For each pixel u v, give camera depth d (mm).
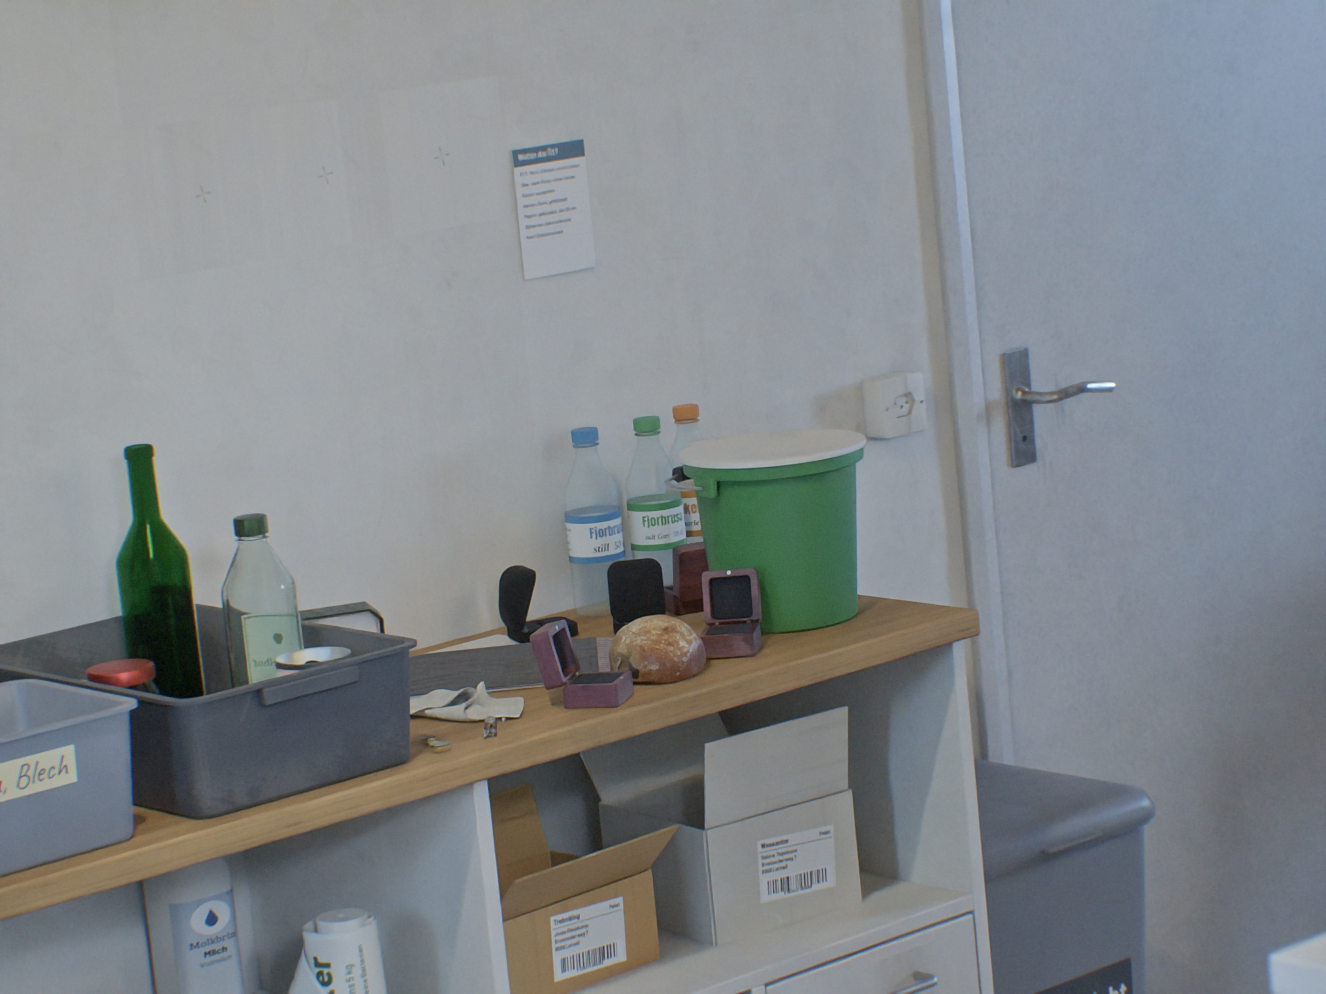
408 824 3914
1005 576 4930
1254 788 5276
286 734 3667
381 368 4262
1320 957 1660
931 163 4788
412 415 4294
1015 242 4900
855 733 4388
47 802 3506
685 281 4542
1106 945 4591
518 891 3955
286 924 4124
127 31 4019
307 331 4193
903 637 4160
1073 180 4961
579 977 4074
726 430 4600
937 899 4279
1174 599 5143
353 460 4245
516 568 4283
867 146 4718
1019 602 4950
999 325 4892
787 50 4622
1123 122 5015
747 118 4587
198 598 4125
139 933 4082
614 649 4038
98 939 4049
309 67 4171
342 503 4240
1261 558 5252
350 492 4246
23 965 3991
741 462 4151
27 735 3473
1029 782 4664
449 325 4319
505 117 4350
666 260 4520
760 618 4157
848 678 4380
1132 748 5109
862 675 4361
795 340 4662
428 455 4312
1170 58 5065
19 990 3990
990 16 4843
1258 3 5171
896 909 4256
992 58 4851
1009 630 4941
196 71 4077
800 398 4674
